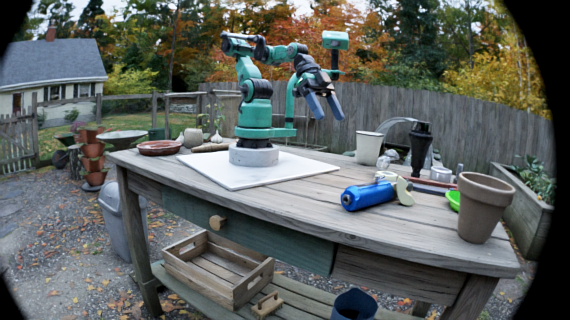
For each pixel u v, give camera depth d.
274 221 0.449
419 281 0.361
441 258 0.293
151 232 1.901
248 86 0.679
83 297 1.025
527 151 2.594
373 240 0.353
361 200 0.430
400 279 0.382
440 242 0.322
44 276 1.052
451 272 0.325
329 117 4.701
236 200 0.491
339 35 0.794
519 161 2.727
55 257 1.282
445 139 3.556
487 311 0.897
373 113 4.218
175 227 2.028
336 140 4.709
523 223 1.465
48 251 1.307
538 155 2.439
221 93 6.067
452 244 0.311
